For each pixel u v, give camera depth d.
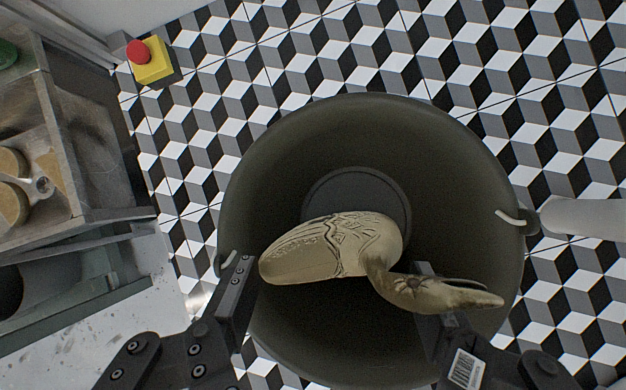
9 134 0.747
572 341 0.476
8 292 1.165
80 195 0.553
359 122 0.308
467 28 0.489
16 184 0.756
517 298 0.486
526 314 0.485
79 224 0.547
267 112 0.537
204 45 0.551
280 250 0.138
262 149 0.299
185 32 0.556
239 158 0.546
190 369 0.081
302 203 0.527
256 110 0.540
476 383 0.076
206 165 0.555
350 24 0.514
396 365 0.297
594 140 0.466
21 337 0.875
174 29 0.559
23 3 0.394
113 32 0.539
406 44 0.502
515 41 0.479
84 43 0.494
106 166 0.660
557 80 0.472
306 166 0.413
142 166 0.573
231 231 0.309
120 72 0.575
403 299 0.098
